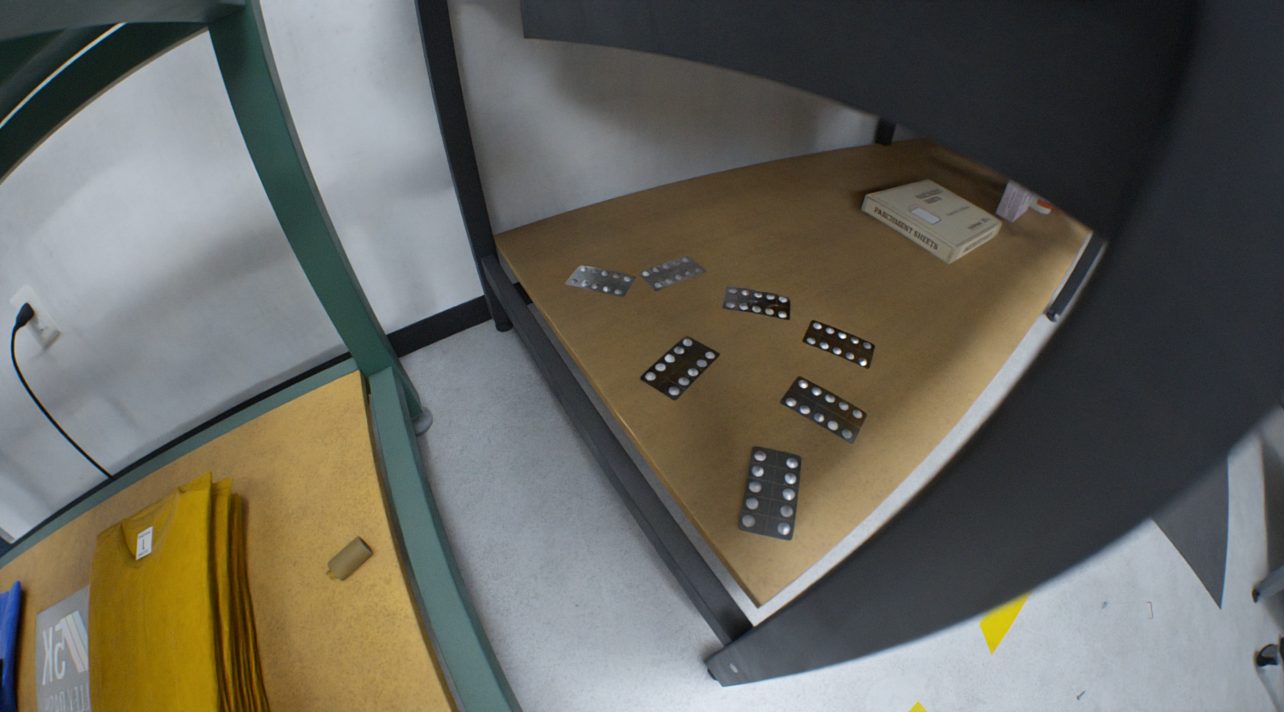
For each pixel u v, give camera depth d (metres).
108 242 0.336
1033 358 0.070
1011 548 0.068
